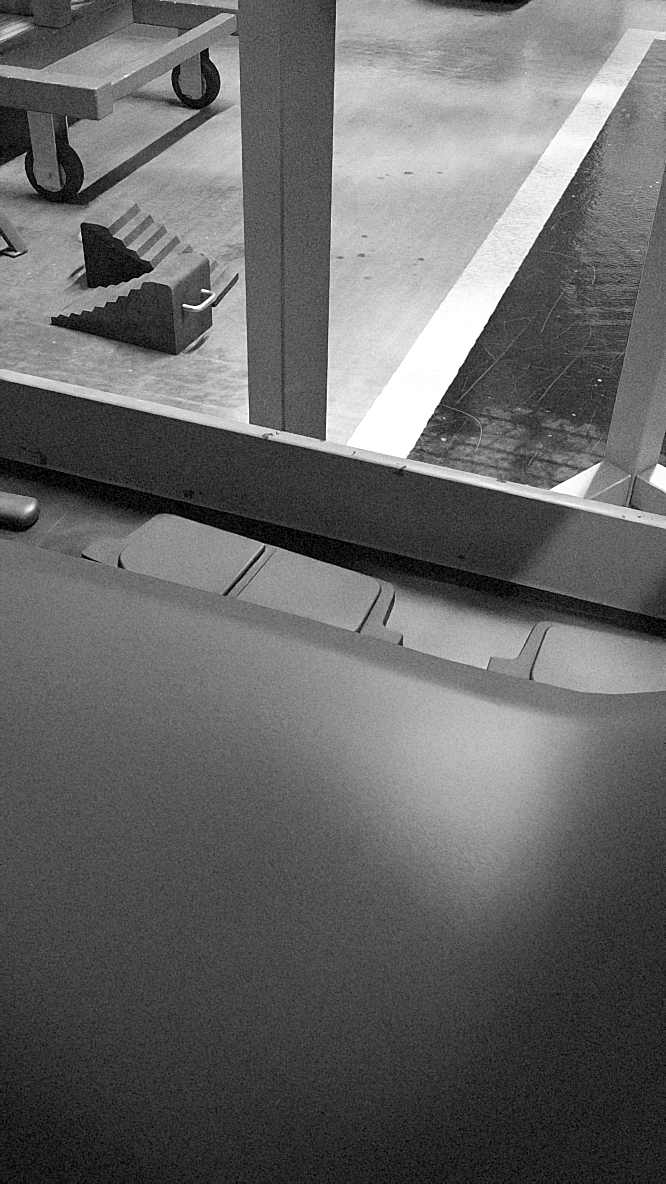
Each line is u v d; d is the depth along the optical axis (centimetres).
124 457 46.0
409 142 219.4
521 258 179.6
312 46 60.1
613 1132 21.2
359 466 42.2
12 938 25.7
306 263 67.6
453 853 27.3
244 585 41.3
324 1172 21.9
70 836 27.7
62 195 191.2
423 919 26.0
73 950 25.4
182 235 183.5
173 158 210.0
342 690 31.0
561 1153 21.3
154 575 41.2
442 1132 22.3
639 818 26.9
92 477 47.3
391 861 27.1
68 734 29.8
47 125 183.5
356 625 39.4
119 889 26.6
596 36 280.8
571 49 271.5
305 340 70.8
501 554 42.3
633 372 104.1
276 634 32.8
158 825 27.9
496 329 161.0
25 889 26.6
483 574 43.0
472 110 235.0
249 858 27.2
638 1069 22.0
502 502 40.9
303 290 68.5
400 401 145.4
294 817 27.9
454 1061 23.5
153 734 29.8
